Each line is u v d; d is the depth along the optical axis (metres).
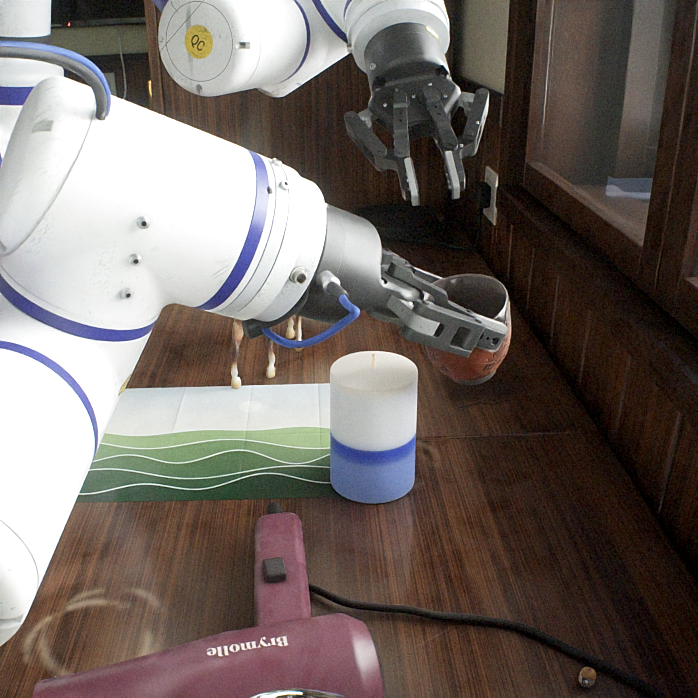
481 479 0.658
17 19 0.897
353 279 0.448
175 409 0.774
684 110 0.588
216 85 0.637
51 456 0.318
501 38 1.118
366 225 0.464
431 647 0.483
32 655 0.473
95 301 0.374
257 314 0.431
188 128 0.388
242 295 0.411
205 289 0.400
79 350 0.382
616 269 0.756
